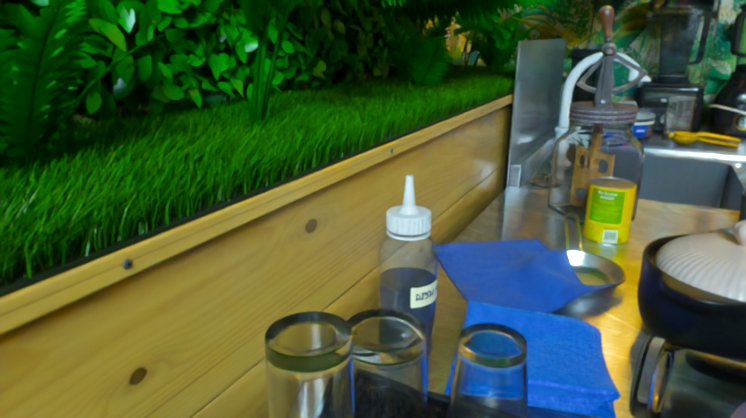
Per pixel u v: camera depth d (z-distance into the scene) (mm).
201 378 446
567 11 2297
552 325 624
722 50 2086
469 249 906
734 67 2083
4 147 417
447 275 812
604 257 814
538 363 559
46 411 326
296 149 540
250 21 586
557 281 735
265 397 536
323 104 806
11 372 304
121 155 524
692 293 530
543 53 1448
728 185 1553
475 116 997
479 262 855
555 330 618
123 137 571
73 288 317
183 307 416
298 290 560
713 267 558
